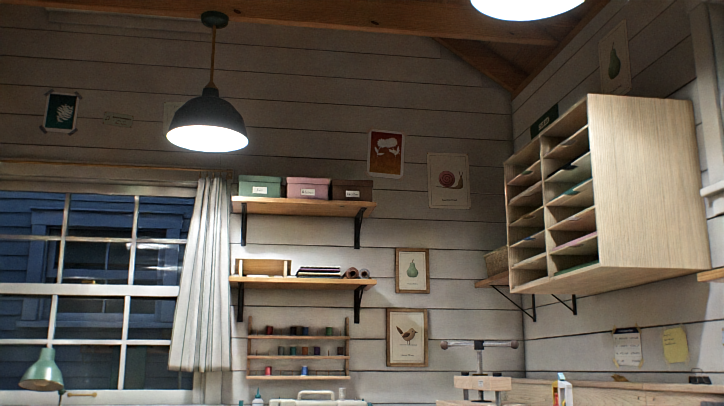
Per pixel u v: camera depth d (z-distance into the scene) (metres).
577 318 2.669
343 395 2.671
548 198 2.229
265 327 3.016
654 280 2.133
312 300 3.075
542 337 2.982
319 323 3.056
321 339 3.042
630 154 1.936
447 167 3.326
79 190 3.087
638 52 2.310
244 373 2.956
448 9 2.873
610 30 2.501
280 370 2.945
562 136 2.285
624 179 1.914
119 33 3.227
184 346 2.925
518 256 2.521
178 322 2.923
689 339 1.983
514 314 3.207
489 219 3.298
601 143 1.929
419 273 3.173
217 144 2.748
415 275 3.168
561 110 2.883
